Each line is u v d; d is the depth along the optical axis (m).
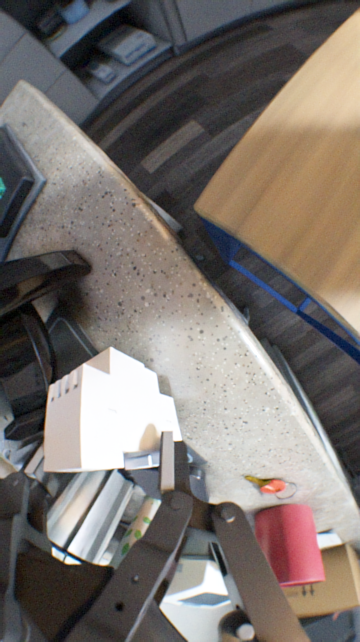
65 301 0.138
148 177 0.874
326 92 0.054
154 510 0.188
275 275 0.925
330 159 0.071
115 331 0.136
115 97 0.706
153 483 0.168
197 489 0.158
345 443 1.158
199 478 0.150
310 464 0.146
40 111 0.087
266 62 0.497
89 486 0.157
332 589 0.140
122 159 0.855
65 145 0.097
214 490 0.181
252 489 0.170
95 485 0.162
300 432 0.135
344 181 0.073
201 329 0.124
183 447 0.088
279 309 0.973
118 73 0.557
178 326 0.126
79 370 0.084
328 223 0.084
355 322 0.096
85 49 0.439
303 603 0.142
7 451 0.180
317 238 0.088
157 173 0.860
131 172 0.876
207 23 0.335
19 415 0.078
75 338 0.144
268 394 0.129
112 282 0.125
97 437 0.070
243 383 0.130
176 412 0.149
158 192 0.894
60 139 0.096
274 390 0.128
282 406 0.130
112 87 0.602
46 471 0.066
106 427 0.077
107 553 0.239
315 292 0.097
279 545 0.128
